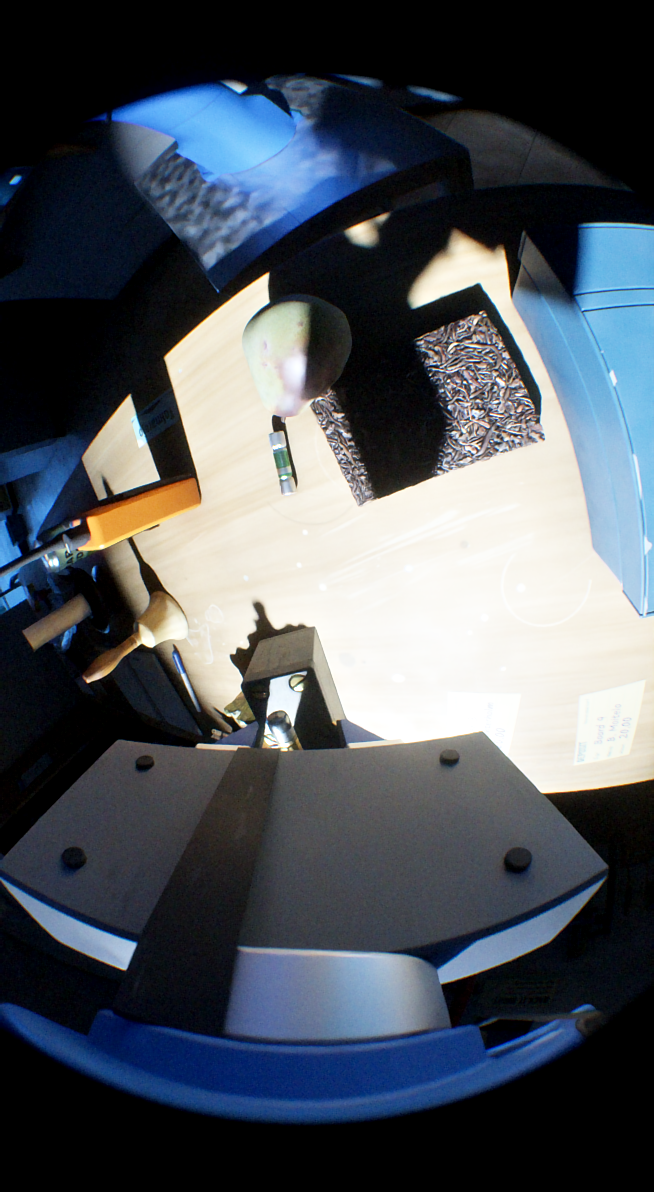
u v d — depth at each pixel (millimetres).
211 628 413
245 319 198
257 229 209
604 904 784
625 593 116
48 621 414
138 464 335
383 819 62
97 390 1493
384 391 173
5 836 918
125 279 914
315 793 74
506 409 144
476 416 155
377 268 139
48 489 2377
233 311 197
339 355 149
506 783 65
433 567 239
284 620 343
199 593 390
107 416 1558
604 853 1147
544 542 186
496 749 81
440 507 215
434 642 270
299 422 231
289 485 250
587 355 71
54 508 508
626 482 86
